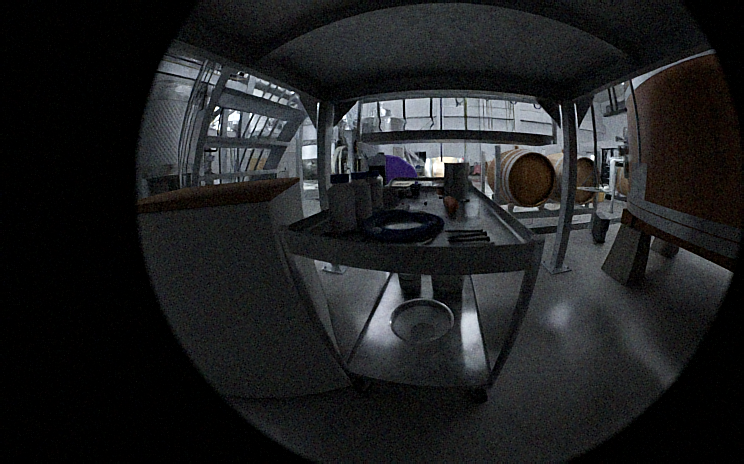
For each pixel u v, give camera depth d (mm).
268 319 221
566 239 1122
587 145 11572
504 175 1773
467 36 657
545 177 1737
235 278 184
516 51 733
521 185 1756
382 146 4667
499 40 662
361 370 346
